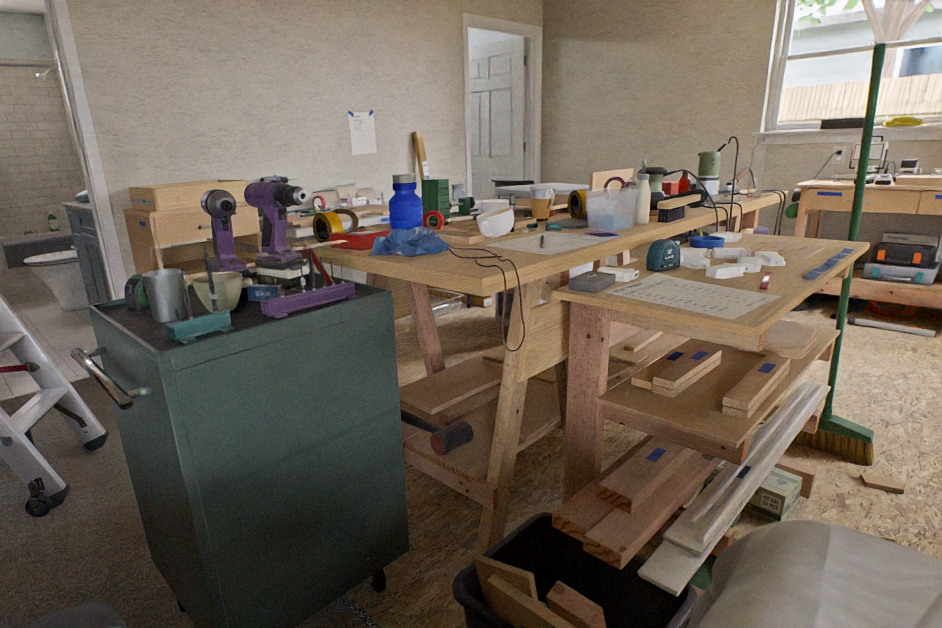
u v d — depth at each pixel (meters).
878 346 2.900
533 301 1.348
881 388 2.433
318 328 1.090
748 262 1.302
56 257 4.159
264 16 3.226
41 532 1.746
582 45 4.724
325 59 3.553
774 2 3.666
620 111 4.628
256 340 1.001
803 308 3.509
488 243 1.473
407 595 1.437
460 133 4.516
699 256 1.450
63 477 2.049
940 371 2.571
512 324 1.352
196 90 3.051
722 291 1.147
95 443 2.215
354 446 1.217
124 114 2.833
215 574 1.038
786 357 1.353
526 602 0.951
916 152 3.336
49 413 2.584
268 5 3.229
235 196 2.890
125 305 1.227
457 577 1.143
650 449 1.380
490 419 1.672
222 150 3.218
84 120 2.706
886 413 2.219
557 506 1.760
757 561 0.620
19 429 1.784
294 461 1.113
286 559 1.149
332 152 3.729
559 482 1.884
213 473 0.994
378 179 4.039
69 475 2.060
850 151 3.569
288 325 1.041
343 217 3.055
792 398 1.683
